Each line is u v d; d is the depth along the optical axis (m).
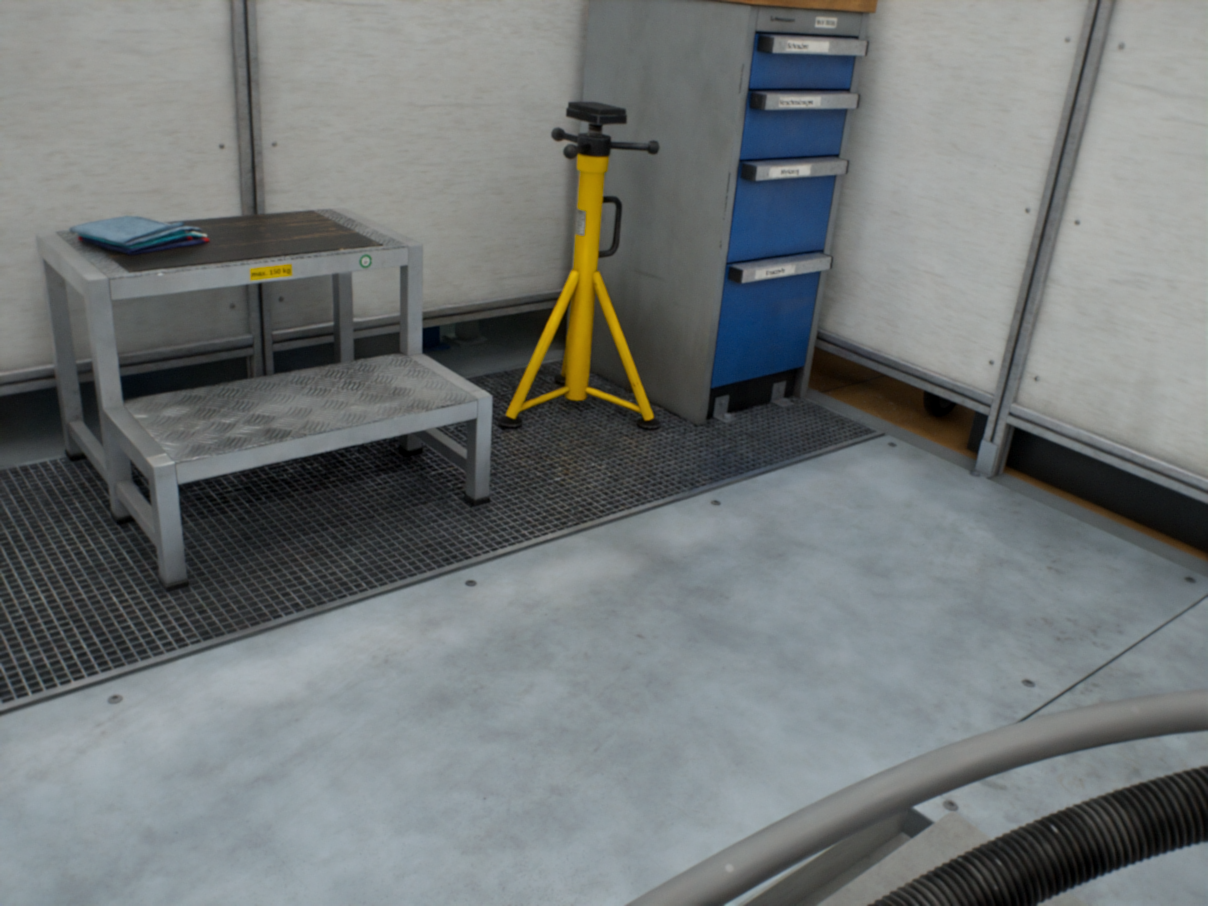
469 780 1.224
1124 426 1.909
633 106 2.181
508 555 1.704
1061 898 1.039
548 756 1.272
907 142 2.136
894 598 1.664
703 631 1.540
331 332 2.191
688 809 1.210
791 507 1.922
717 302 2.126
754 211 2.095
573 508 1.863
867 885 1.037
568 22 2.276
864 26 2.096
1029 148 1.939
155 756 1.217
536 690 1.385
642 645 1.496
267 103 1.939
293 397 1.691
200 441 1.519
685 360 2.220
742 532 1.822
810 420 2.325
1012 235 2.002
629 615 1.563
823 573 1.717
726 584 1.663
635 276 2.288
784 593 1.652
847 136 2.187
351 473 1.921
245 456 1.519
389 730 1.292
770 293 2.218
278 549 1.663
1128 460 1.910
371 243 1.802
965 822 1.127
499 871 1.105
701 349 2.175
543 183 2.393
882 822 1.161
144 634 1.428
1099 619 1.653
